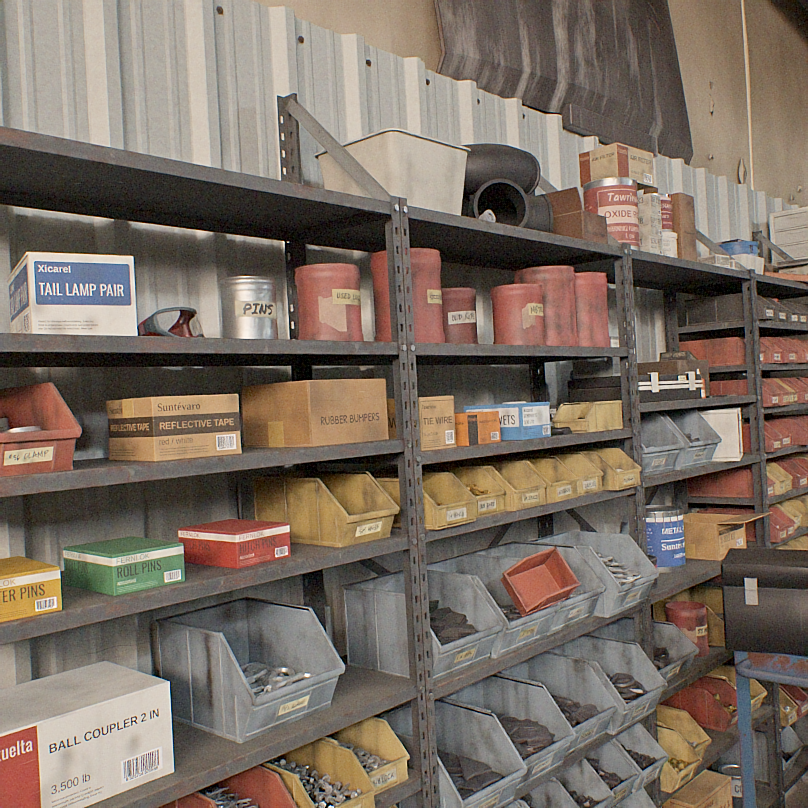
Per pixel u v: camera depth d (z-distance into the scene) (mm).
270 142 1983
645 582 2290
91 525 1625
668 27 3638
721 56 4281
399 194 1813
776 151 4801
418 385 2320
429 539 1743
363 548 1607
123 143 1678
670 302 3266
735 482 3162
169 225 1700
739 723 2198
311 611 1617
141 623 1662
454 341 2088
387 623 1825
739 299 3125
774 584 2121
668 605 2848
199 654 1515
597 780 2134
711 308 3198
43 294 1240
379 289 1834
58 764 1208
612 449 2399
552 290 2189
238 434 1450
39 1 1596
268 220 1800
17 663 1489
